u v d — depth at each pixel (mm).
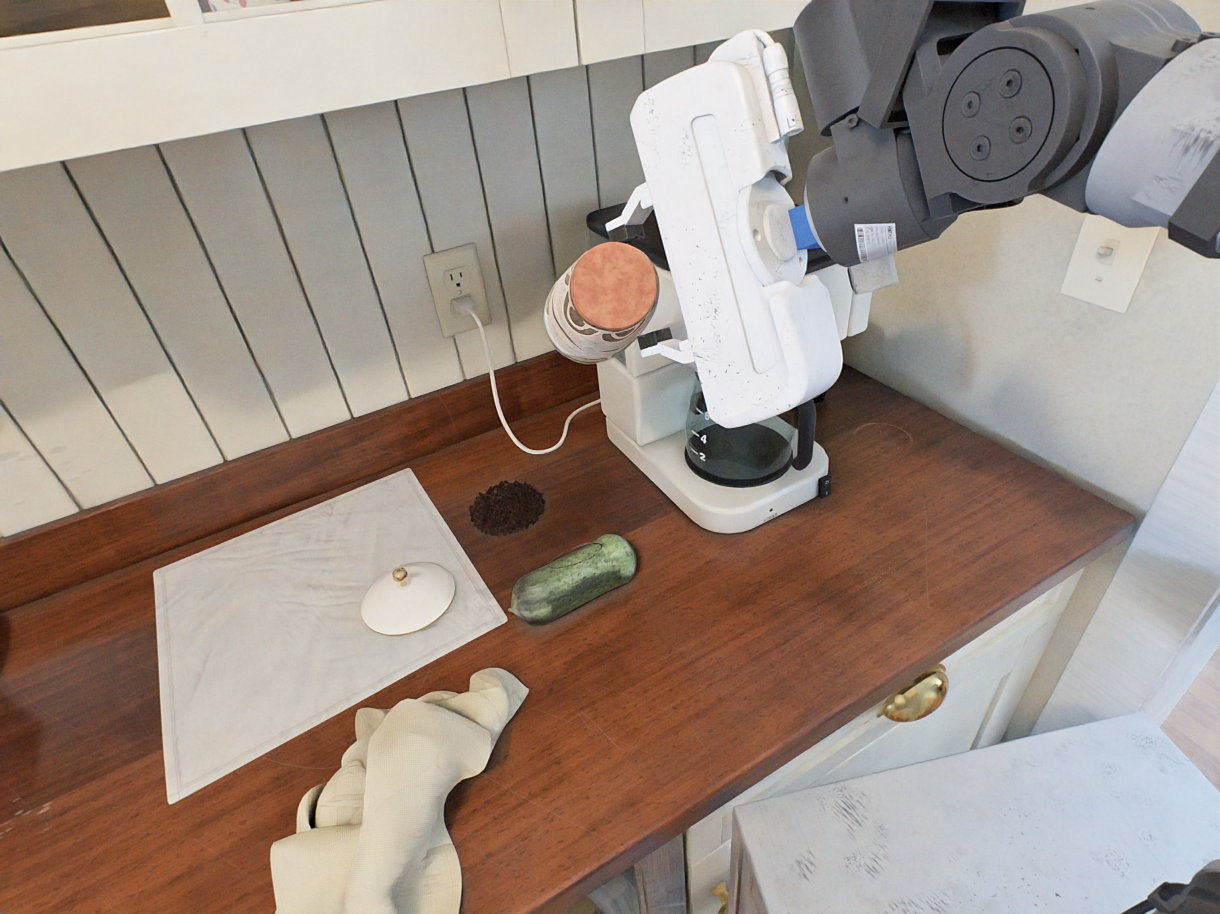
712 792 543
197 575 804
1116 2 224
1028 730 1019
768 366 374
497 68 467
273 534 851
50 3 563
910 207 295
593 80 822
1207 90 192
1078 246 707
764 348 372
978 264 819
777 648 644
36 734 647
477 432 981
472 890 501
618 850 514
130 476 788
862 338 1032
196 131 403
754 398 380
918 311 922
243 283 746
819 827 479
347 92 431
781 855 467
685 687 620
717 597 701
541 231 887
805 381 352
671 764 563
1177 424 689
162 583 799
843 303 650
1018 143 228
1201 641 776
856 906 438
